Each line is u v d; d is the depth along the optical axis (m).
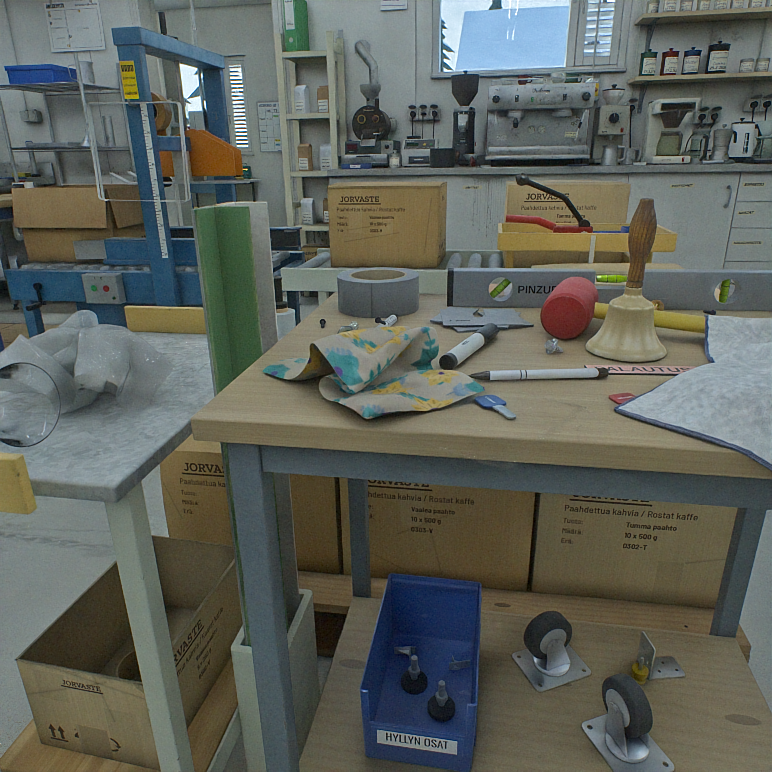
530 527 1.208
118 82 4.274
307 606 0.931
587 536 1.193
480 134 3.986
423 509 1.229
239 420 0.506
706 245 3.426
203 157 2.280
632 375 0.591
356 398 0.504
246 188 7.601
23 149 4.193
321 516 1.277
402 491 1.223
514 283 0.841
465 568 1.266
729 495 0.479
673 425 0.473
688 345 0.678
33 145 4.149
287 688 0.656
